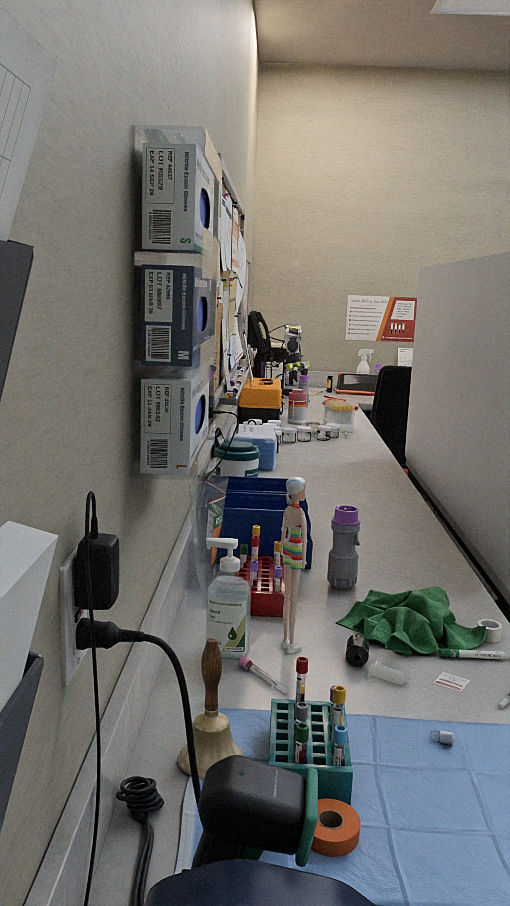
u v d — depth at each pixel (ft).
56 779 2.135
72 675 2.202
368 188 14.323
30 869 1.918
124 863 2.430
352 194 14.357
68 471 2.132
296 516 3.750
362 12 11.253
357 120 14.073
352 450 9.103
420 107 13.982
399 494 7.154
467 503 6.177
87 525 2.008
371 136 14.123
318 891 1.765
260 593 4.316
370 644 4.047
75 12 1.985
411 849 2.531
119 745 2.717
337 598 4.647
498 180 14.202
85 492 2.338
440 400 7.345
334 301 14.795
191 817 2.639
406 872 2.427
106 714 2.714
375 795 2.804
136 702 3.047
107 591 2.144
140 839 2.541
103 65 2.314
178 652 3.878
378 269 14.634
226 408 8.936
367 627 4.137
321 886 1.783
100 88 2.291
